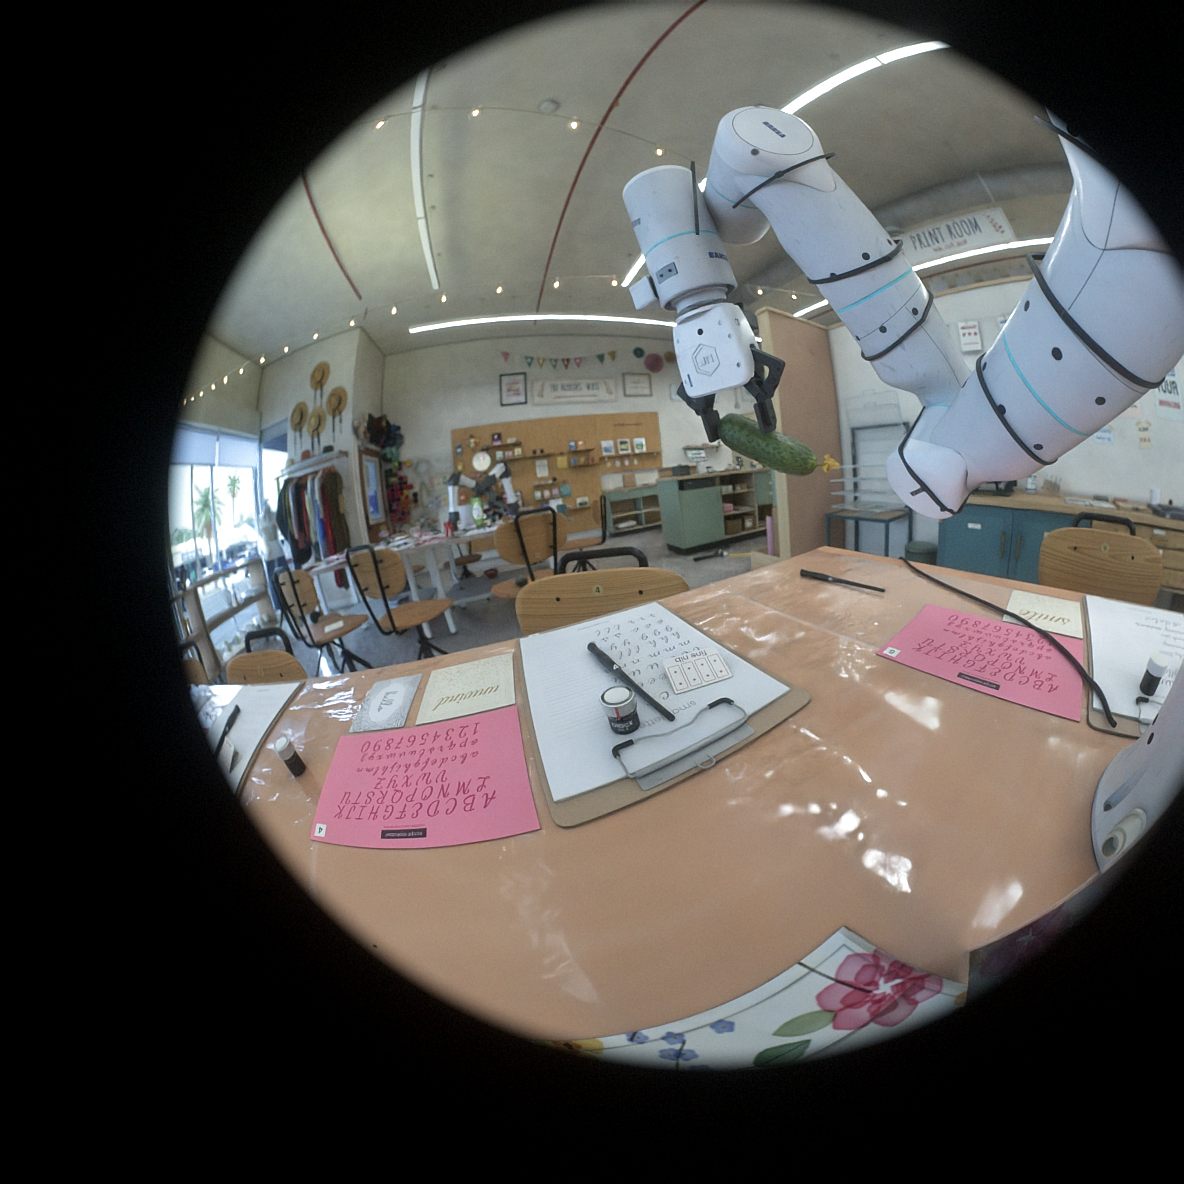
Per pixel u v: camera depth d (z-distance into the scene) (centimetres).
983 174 81.4
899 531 234.2
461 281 238.4
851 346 231.8
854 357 232.8
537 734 23.4
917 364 25.9
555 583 63.3
